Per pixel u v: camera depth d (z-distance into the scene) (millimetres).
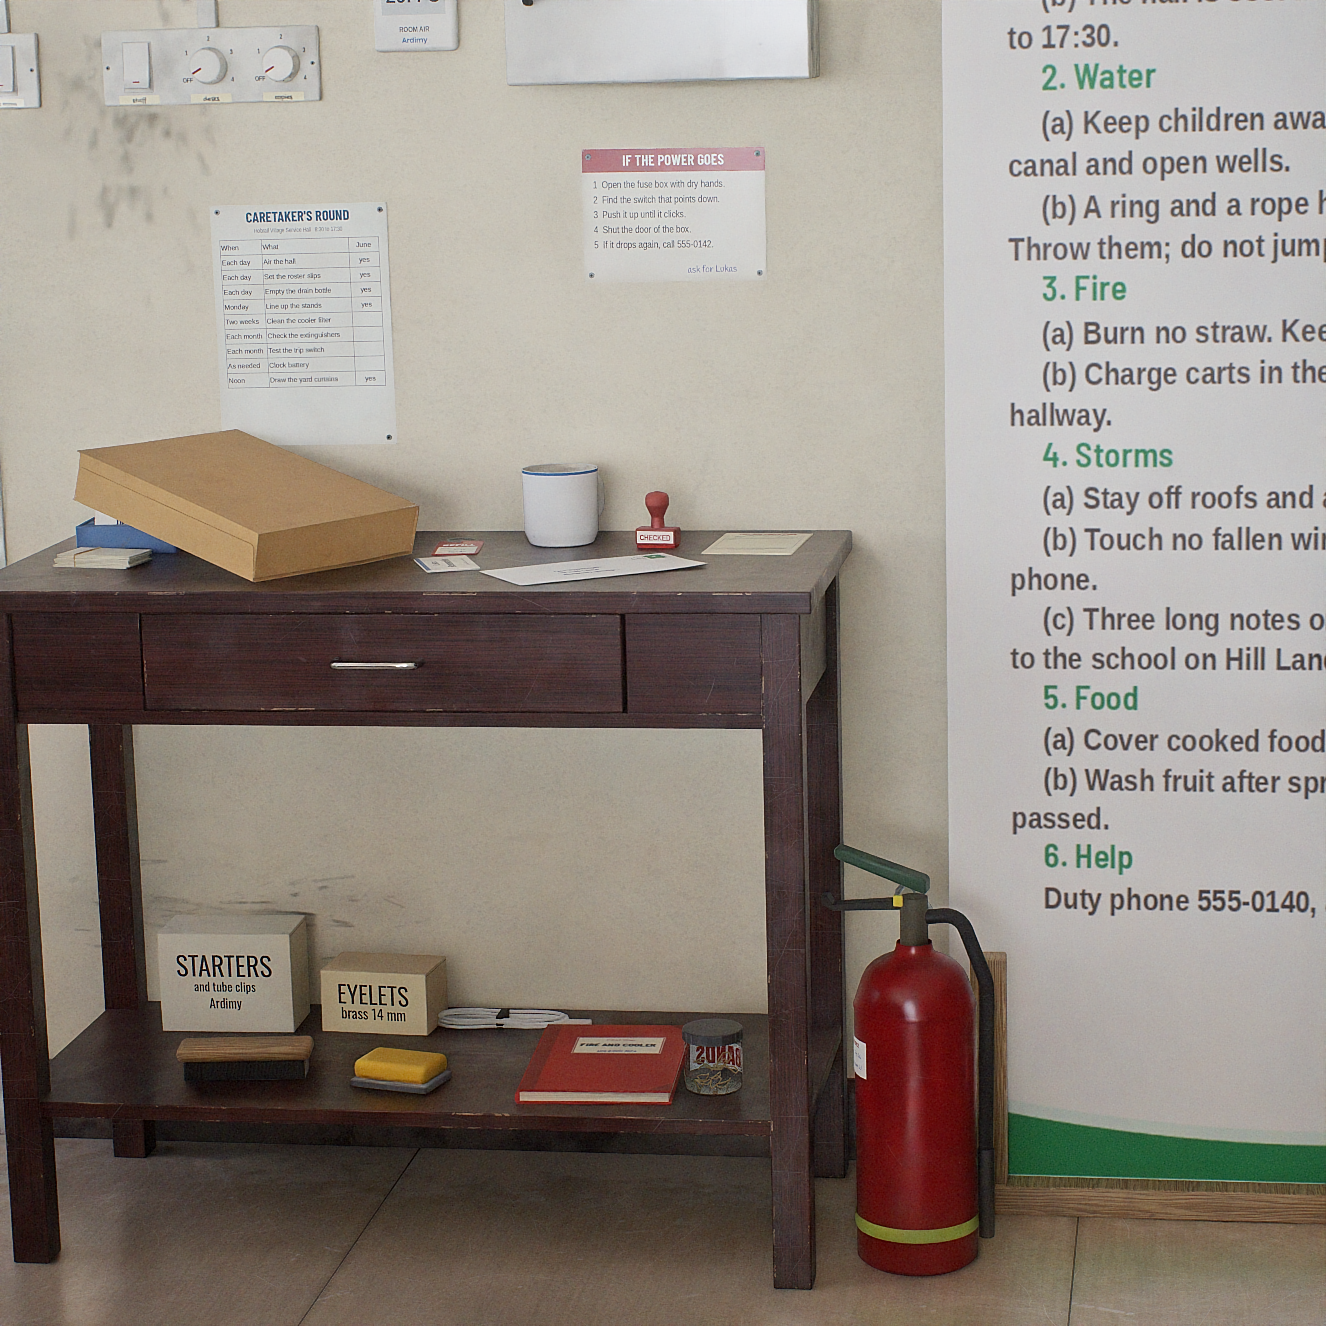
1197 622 3595
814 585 3379
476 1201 3798
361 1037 3804
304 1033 3826
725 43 3590
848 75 3671
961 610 3635
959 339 3583
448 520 3840
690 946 3893
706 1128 3487
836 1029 3788
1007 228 3555
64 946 4018
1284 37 3479
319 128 3776
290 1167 3930
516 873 3910
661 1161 3917
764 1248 3627
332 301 3811
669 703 3412
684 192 3723
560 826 3890
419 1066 3595
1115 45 3506
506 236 3766
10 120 3831
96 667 3503
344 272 3802
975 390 3590
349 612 3418
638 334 3764
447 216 3772
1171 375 3552
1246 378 3541
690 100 3704
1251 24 3481
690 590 3365
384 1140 3993
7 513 3923
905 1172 3507
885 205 3692
